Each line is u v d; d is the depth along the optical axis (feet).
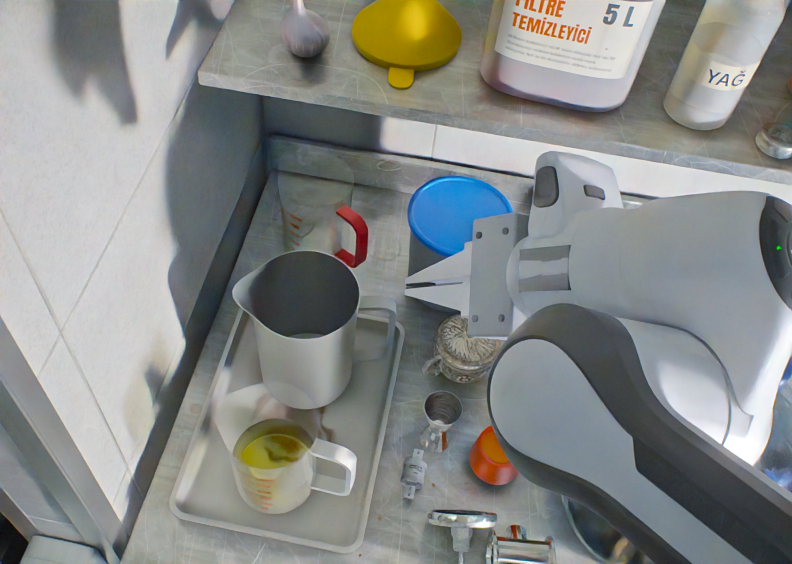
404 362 3.641
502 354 1.420
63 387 2.386
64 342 2.345
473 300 2.023
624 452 1.224
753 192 1.457
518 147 3.980
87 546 3.094
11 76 1.807
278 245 4.020
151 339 3.087
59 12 1.961
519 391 1.354
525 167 4.077
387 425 3.444
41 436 2.287
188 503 3.174
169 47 2.712
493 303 1.958
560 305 1.419
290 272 3.298
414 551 3.119
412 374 3.605
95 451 2.733
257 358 3.598
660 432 1.190
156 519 3.142
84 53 2.126
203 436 3.319
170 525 3.131
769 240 1.361
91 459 2.711
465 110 2.591
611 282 1.599
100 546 3.082
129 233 2.669
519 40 2.457
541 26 2.393
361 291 3.872
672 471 1.163
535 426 1.327
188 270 3.391
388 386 3.469
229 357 3.530
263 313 3.353
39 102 1.947
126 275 2.712
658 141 2.550
